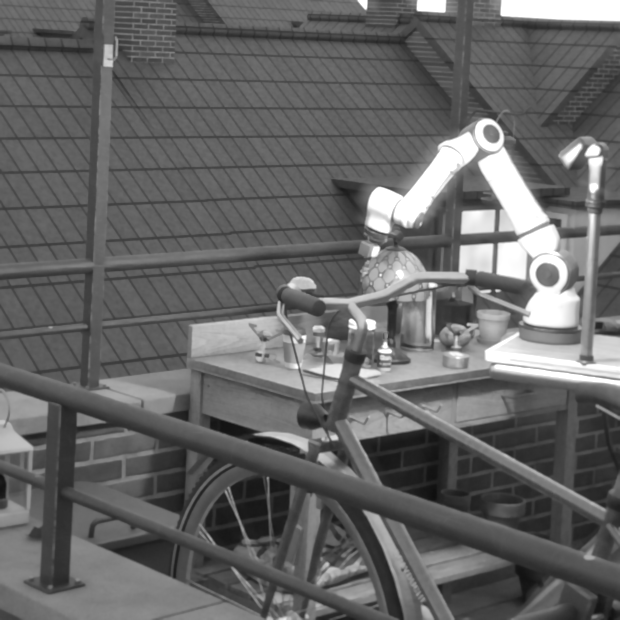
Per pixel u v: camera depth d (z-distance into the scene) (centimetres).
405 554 311.1
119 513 292.0
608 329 599.8
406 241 552.2
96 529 393.0
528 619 272.4
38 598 300.7
